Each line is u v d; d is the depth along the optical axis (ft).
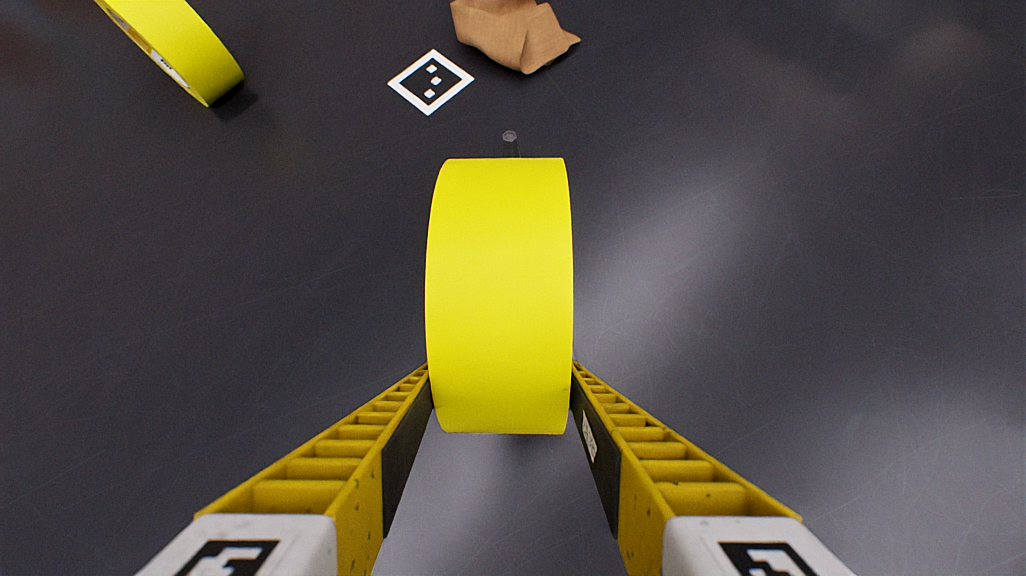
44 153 1.486
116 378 1.158
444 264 0.453
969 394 1.016
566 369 0.459
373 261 1.248
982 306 1.093
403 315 1.178
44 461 1.086
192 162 1.431
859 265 1.154
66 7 1.793
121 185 1.412
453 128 1.420
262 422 1.090
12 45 1.719
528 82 1.478
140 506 1.031
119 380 1.156
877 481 0.959
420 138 1.412
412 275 1.223
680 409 1.042
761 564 0.187
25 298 1.270
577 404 0.460
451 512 0.986
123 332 1.209
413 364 1.124
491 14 1.441
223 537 0.199
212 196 1.372
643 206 1.264
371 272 1.234
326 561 0.207
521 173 0.517
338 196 1.343
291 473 0.275
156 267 1.284
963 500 0.936
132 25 1.179
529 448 1.029
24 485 1.066
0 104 1.593
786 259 1.174
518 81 1.482
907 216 1.201
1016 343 1.054
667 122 1.376
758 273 1.163
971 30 1.447
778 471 0.978
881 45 1.446
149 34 1.200
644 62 1.481
